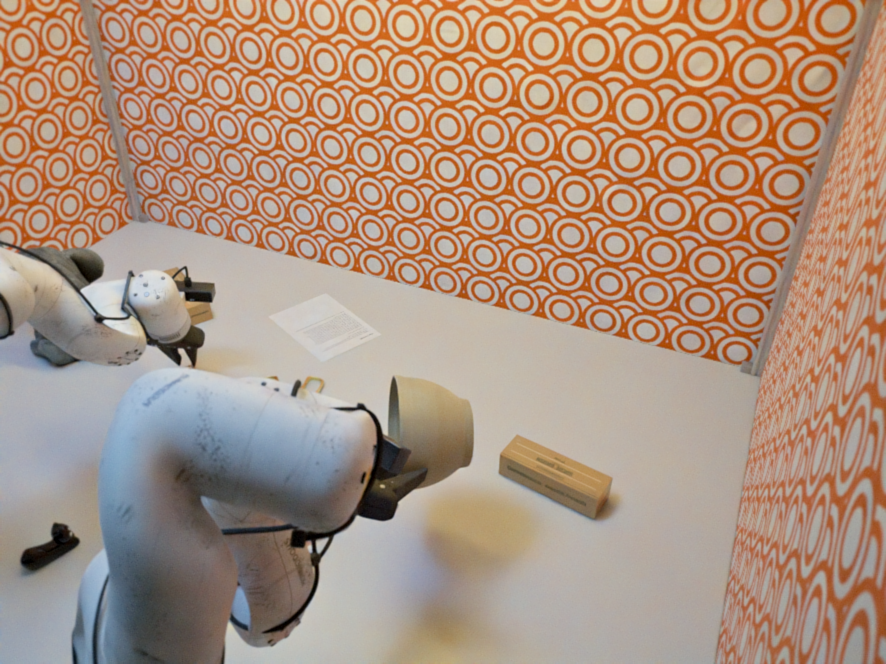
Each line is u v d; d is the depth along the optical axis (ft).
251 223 6.166
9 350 5.110
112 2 5.562
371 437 1.811
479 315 5.526
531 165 4.915
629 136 4.562
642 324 5.208
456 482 4.204
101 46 5.801
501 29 4.531
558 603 3.593
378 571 3.723
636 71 4.350
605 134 4.614
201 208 6.301
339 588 3.642
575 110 4.610
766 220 4.501
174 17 5.415
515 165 4.960
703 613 3.562
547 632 3.470
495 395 4.806
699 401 4.788
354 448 1.709
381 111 5.146
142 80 5.834
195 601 1.659
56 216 5.877
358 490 1.726
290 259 6.132
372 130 5.252
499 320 5.478
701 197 4.583
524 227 5.176
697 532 3.947
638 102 4.437
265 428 1.686
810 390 2.655
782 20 3.931
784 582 2.187
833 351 2.389
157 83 5.791
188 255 6.160
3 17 5.102
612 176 4.736
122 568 1.613
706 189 4.546
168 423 1.653
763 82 4.118
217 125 5.773
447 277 5.661
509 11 4.457
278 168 5.757
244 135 5.721
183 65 5.605
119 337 3.818
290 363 5.039
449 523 3.970
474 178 5.132
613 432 4.547
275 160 5.728
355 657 3.358
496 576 3.710
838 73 3.956
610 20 4.262
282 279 5.885
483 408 4.704
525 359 5.111
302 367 5.007
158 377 1.721
